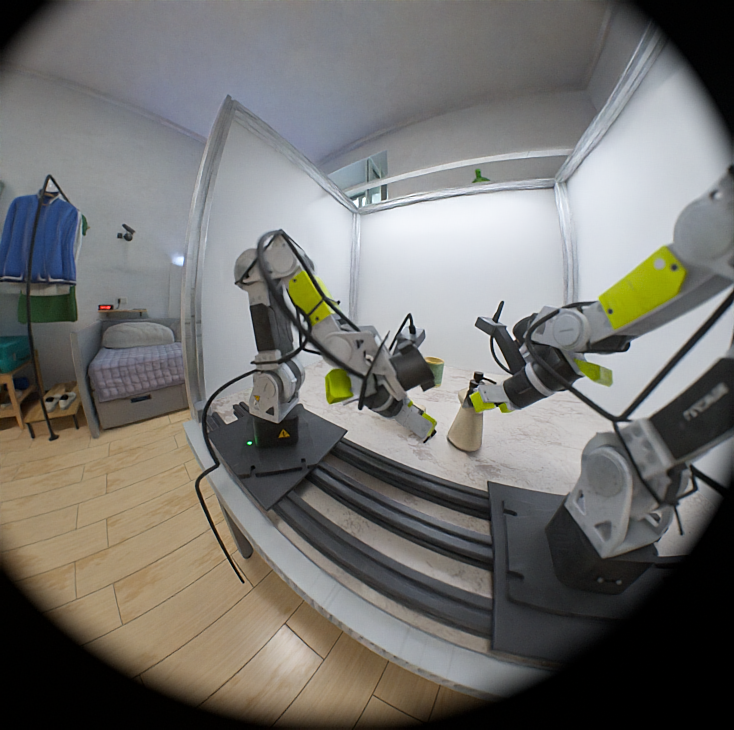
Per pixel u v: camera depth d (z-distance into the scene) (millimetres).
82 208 914
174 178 1615
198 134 1664
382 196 1934
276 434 256
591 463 68
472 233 703
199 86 1047
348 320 234
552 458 196
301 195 666
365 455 266
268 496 171
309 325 224
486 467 226
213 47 714
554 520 76
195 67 842
